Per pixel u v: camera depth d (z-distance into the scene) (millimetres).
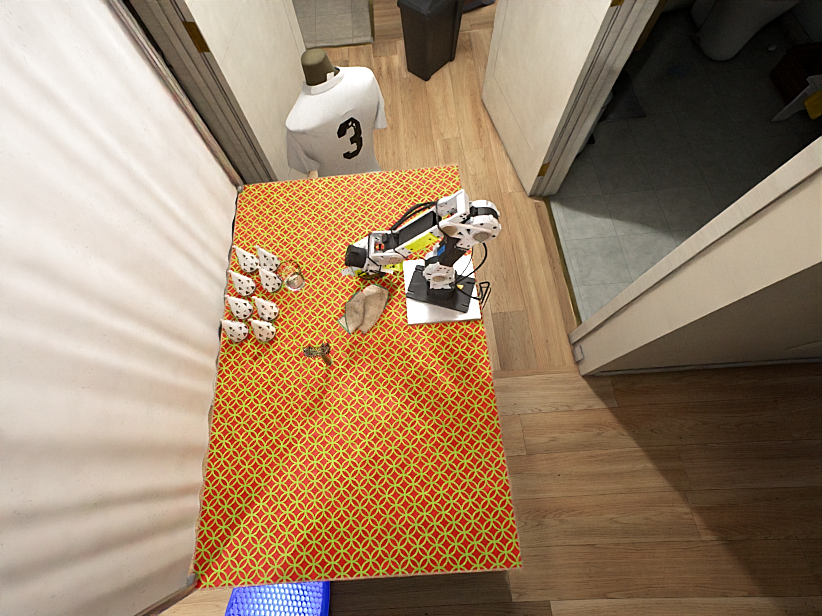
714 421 1678
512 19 1885
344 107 1609
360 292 1197
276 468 1025
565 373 1795
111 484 731
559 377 1790
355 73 1612
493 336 1885
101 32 812
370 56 2733
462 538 937
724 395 1717
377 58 2721
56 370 641
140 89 911
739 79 2419
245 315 1177
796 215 775
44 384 622
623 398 1736
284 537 961
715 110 2340
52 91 683
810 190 748
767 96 2352
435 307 1157
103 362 731
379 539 947
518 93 1995
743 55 2491
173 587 893
